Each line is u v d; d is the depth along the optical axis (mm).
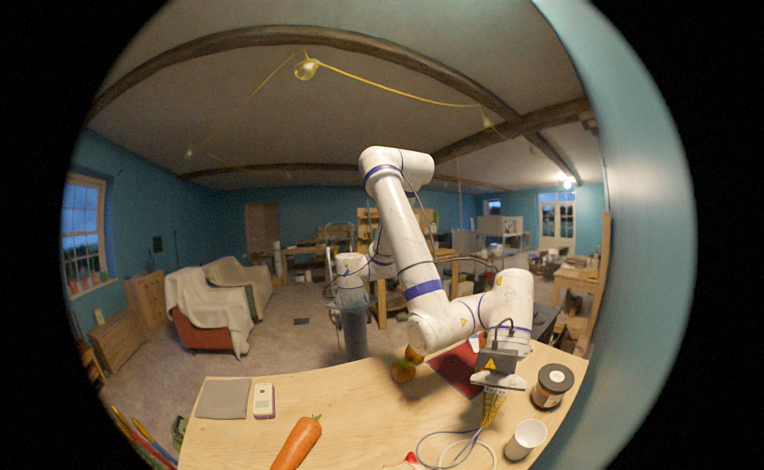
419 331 359
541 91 1087
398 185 552
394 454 234
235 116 1530
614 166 402
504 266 4616
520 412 261
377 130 2539
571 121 1149
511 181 5427
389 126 2421
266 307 2704
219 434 183
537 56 668
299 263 5989
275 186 5458
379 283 2102
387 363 568
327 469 187
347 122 2243
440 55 1023
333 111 1932
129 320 724
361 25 737
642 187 94
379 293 2112
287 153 3045
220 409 256
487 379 278
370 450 246
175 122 1064
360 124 2328
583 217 4185
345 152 3369
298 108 1744
